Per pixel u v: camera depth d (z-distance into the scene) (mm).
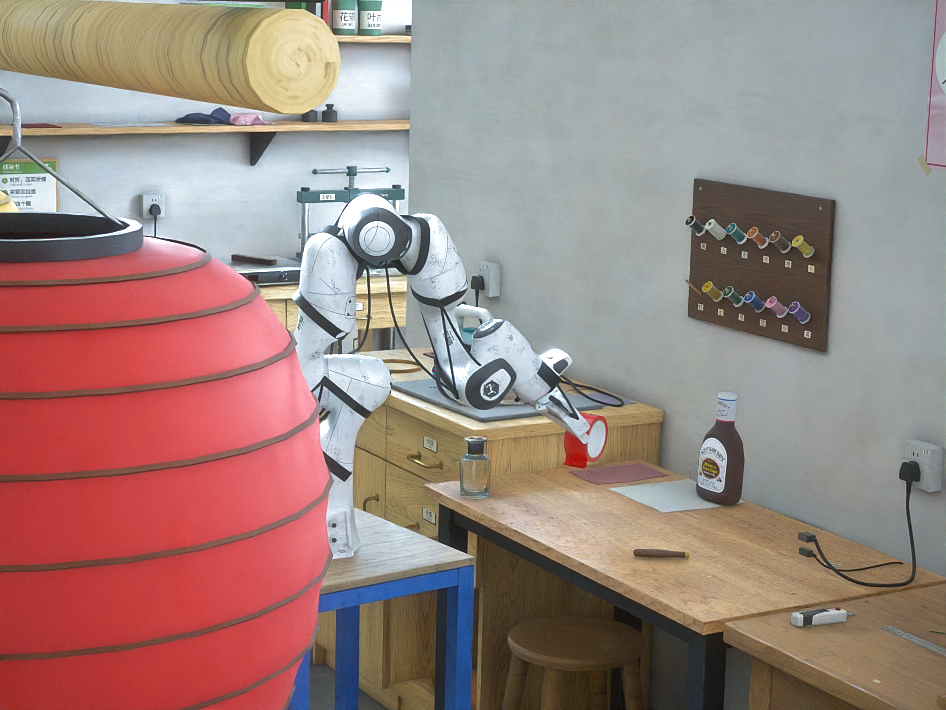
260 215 7308
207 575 523
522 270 5039
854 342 3904
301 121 7261
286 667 562
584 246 4767
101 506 503
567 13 4760
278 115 7274
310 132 7352
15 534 496
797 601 3440
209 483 522
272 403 549
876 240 3824
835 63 3894
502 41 5046
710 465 4085
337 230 3644
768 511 4047
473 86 5197
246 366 541
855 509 3937
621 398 4624
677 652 4536
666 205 4448
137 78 449
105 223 596
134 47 442
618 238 4632
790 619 3307
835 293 3945
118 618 508
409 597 4790
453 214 5346
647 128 4493
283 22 388
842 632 3245
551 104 4855
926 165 3682
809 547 3785
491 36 5094
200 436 521
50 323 510
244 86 390
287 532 549
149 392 513
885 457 3846
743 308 4197
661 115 4440
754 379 4203
